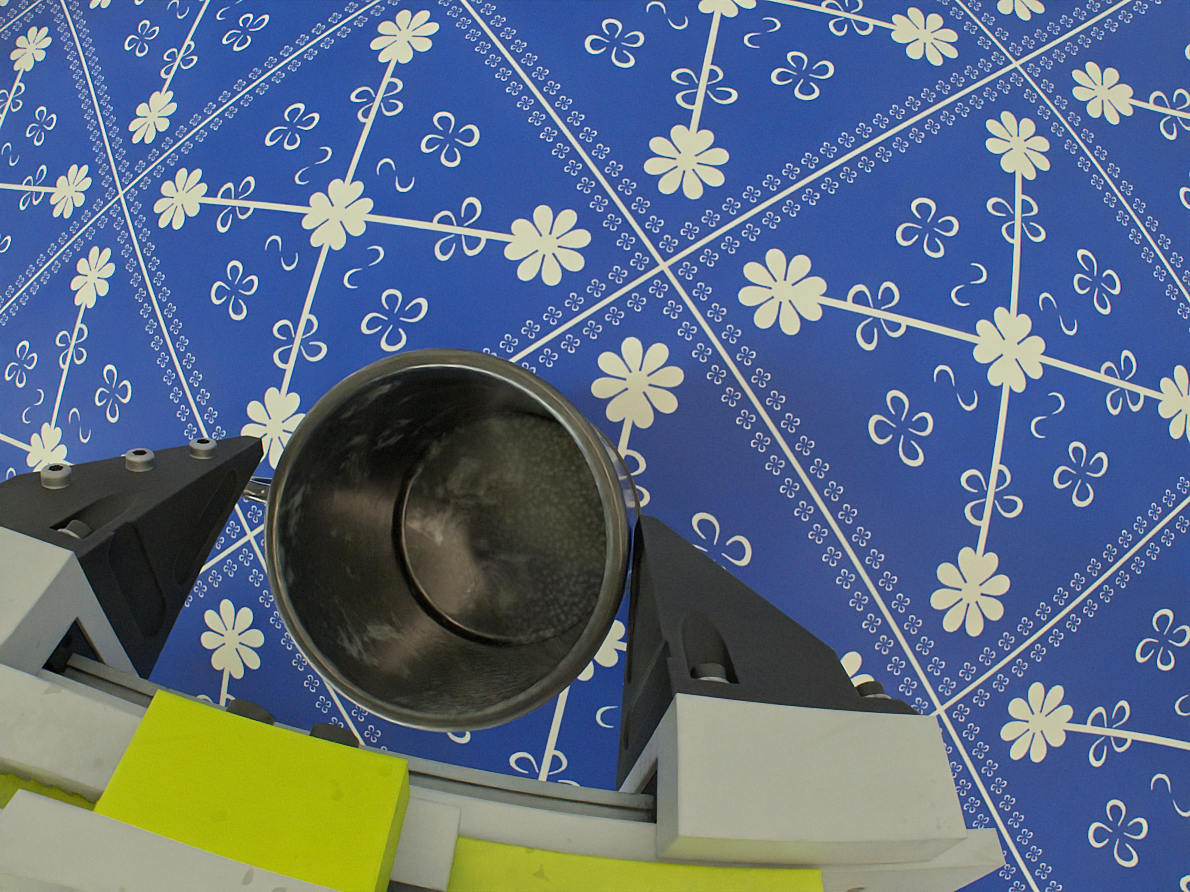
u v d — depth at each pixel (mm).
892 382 205
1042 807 181
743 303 214
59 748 56
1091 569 189
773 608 114
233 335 235
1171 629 182
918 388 204
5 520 82
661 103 225
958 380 203
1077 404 196
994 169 208
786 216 216
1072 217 203
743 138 220
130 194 252
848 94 218
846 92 218
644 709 103
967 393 202
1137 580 186
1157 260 197
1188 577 183
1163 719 179
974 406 201
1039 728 185
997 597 193
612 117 227
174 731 54
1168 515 187
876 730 82
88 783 55
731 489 208
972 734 189
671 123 224
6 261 260
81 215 255
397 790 56
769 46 223
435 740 210
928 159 212
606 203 223
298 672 218
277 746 56
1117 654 184
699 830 68
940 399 203
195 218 244
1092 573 189
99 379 242
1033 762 184
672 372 214
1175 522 186
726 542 206
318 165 239
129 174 253
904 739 81
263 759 55
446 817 63
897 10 220
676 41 228
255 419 230
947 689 192
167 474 113
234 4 258
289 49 249
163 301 242
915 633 195
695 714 81
